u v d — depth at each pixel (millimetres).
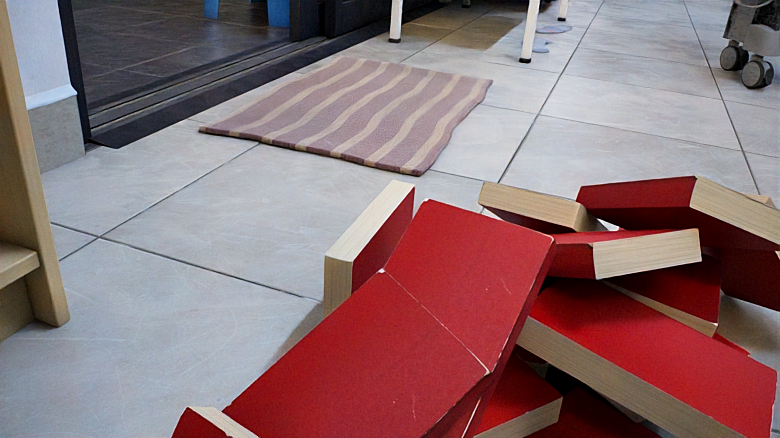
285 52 1598
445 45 1846
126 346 569
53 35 856
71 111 904
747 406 416
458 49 1809
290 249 743
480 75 1554
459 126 1192
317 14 1757
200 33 1767
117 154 960
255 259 718
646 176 1032
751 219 479
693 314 514
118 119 1077
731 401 417
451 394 382
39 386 516
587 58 1830
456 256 464
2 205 538
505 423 450
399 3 1770
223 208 825
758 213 481
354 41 1796
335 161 994
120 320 602
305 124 1123
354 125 1136
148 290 649
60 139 896
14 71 480
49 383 520
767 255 583
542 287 562
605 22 2468
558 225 614
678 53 2009
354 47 1736
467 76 1495
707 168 1087
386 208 616
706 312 523
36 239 540
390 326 418
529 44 1688
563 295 492
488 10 2517
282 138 1040
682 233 474
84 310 612
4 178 522
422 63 1624
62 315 585
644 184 532
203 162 955
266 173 935
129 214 792
